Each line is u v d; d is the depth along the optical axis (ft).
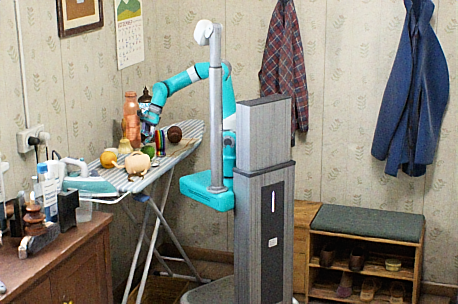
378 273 11.600
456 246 12.084
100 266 8.572
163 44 12.823
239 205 9.521
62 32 9.883
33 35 9.354
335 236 12.690
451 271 12.239
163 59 12.908
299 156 12.565
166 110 13.182
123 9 11.554
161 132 10.921
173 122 13.204
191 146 11.219
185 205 13.625
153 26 12.742
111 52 11.378
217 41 8.955
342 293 11.960
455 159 11.674
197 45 12.610
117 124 11.794
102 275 8.641
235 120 9.861
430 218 12.096
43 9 9.512
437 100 11.297
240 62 12.433
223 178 9.550
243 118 9.164
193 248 13.803
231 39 12.368
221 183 9.520
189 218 13.677
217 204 9.501
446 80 11.093
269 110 9.260
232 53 12.435
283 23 11.821
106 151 10.214
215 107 9.189
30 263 7.373
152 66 12.855
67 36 10.125
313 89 12.134
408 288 12.269
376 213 12.072
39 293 7.372
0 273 7.166
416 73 10.963
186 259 12.142
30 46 9.314
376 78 11.726
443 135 11.628
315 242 12.319
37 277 7.209
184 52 12.731
